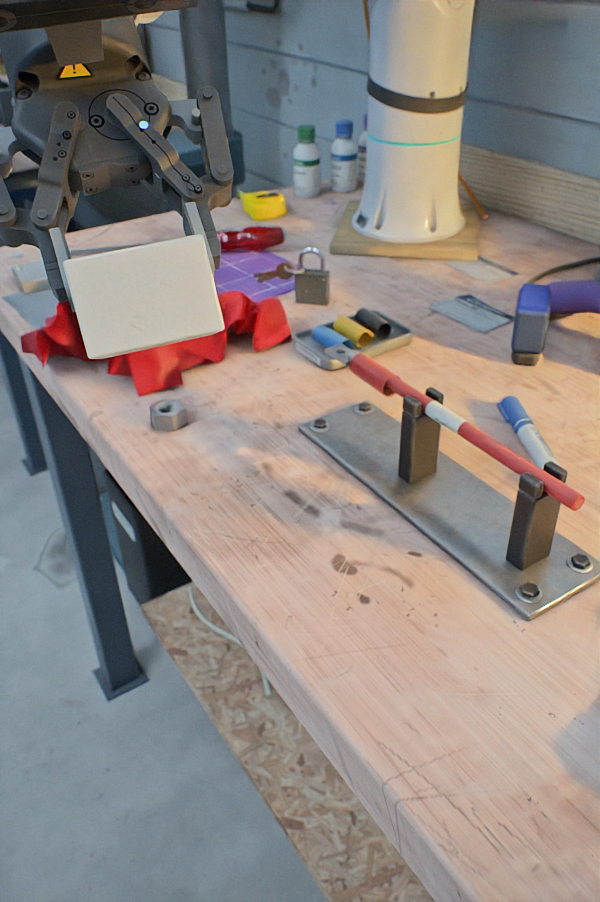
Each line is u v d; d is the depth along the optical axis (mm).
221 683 1326
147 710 1521
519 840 390
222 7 1439
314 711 467
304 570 551
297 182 1247
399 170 1007
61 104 398
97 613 1431
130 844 1307
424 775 420
